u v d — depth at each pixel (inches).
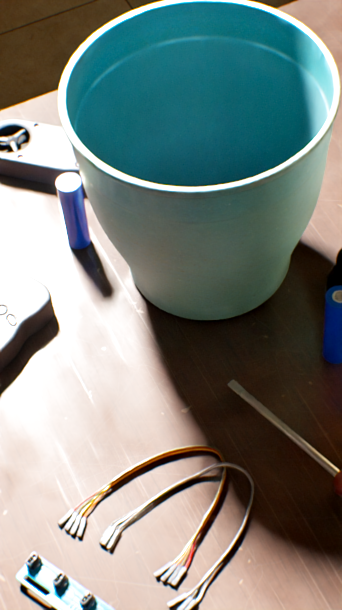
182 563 30.07
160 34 33.46
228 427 32.42
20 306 34.32
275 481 31.36
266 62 33.62
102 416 32.89
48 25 96.90
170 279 32.28
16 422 32.95
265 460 31.75
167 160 36.08
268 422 32.44
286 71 33.29
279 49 33.04
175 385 33.34
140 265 32.34
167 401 33.04
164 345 34.17
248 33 33.28
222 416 32.64
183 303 33.84
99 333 34.57
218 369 33.56
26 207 37.66
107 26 32.46
